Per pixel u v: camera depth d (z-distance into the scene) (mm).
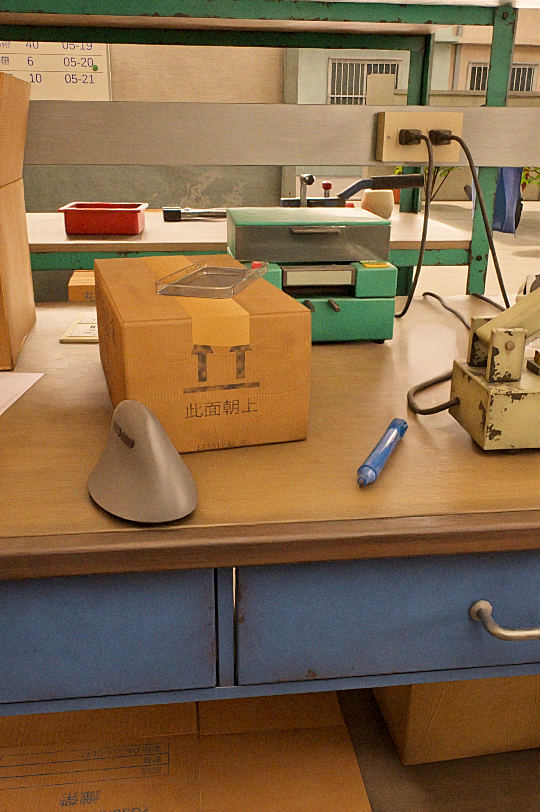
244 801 1028
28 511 543
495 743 1116
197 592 539
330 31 1531
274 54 3832
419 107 1152
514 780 1081
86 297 3345
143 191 3990
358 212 1048
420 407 752
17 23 1463
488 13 1177
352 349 944
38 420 709
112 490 539
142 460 526
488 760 1114
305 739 1136
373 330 954
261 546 514
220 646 563
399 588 559
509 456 643
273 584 545
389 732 1158
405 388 806
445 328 1047
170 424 624
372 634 571
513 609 579
